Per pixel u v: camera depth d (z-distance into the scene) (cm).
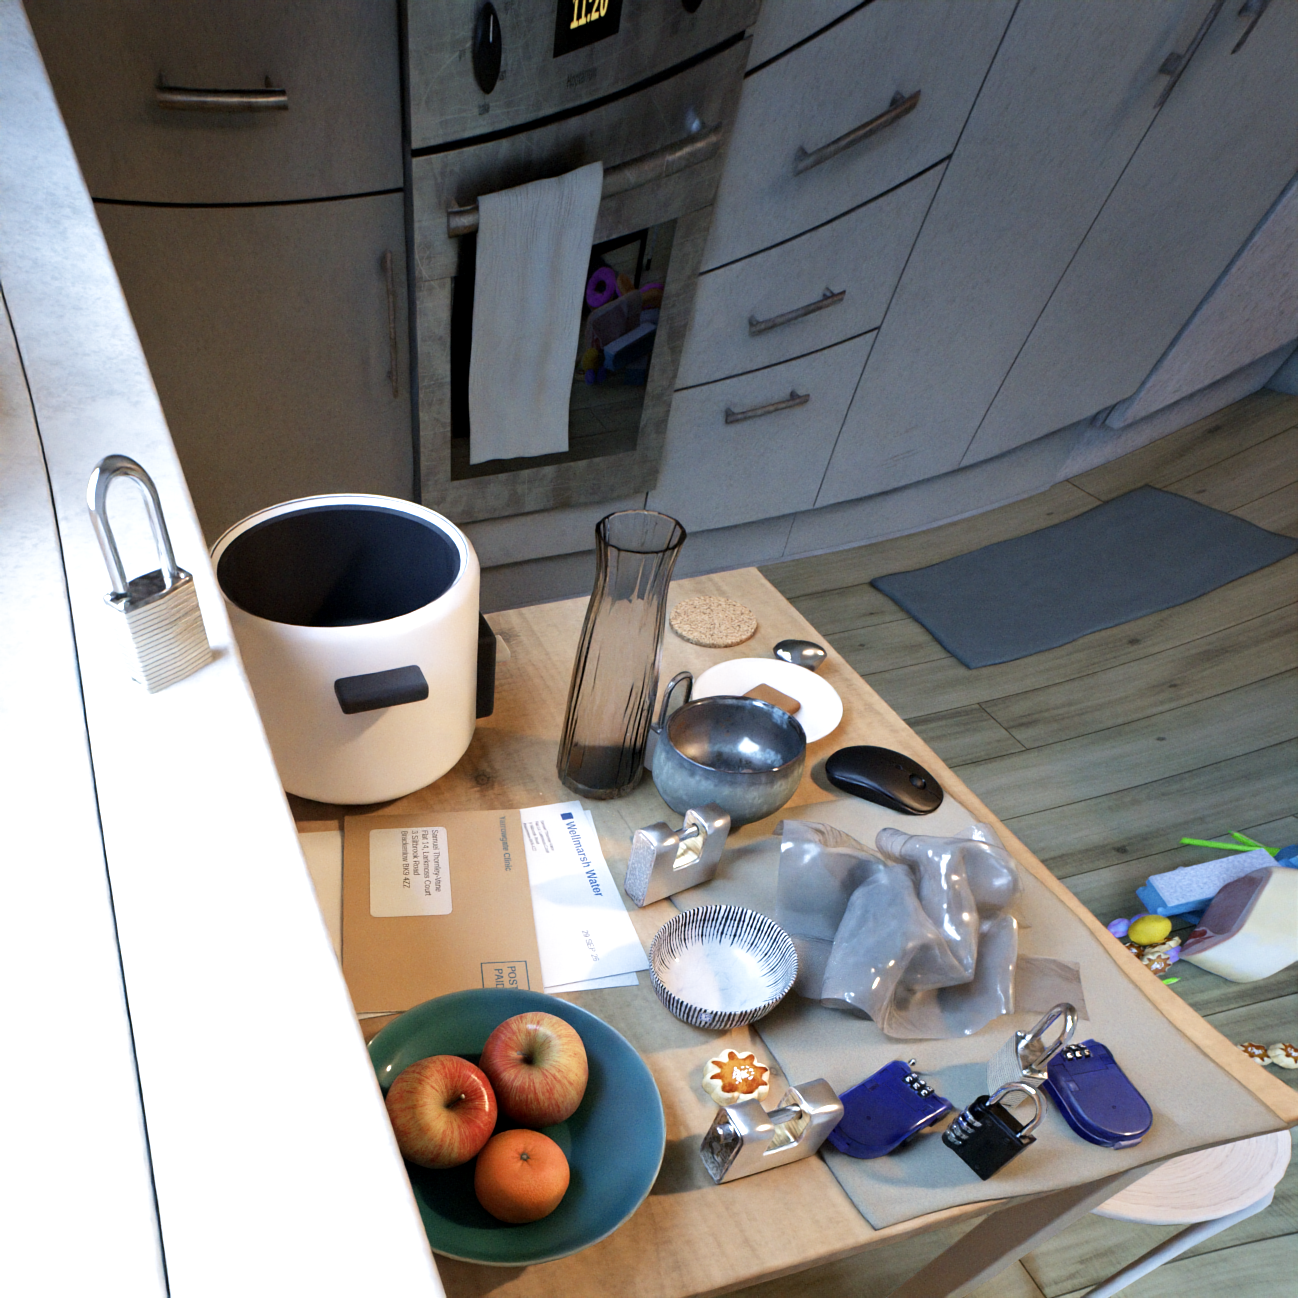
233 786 36.7
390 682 64.8
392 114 158.8
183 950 31.8
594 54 160.5
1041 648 217.1
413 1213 26.2
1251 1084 61.7
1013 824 185.8
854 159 184.7
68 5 147.9
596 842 75.5
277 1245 25.5
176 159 155.2
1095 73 195.3
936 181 192.5
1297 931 153.4
